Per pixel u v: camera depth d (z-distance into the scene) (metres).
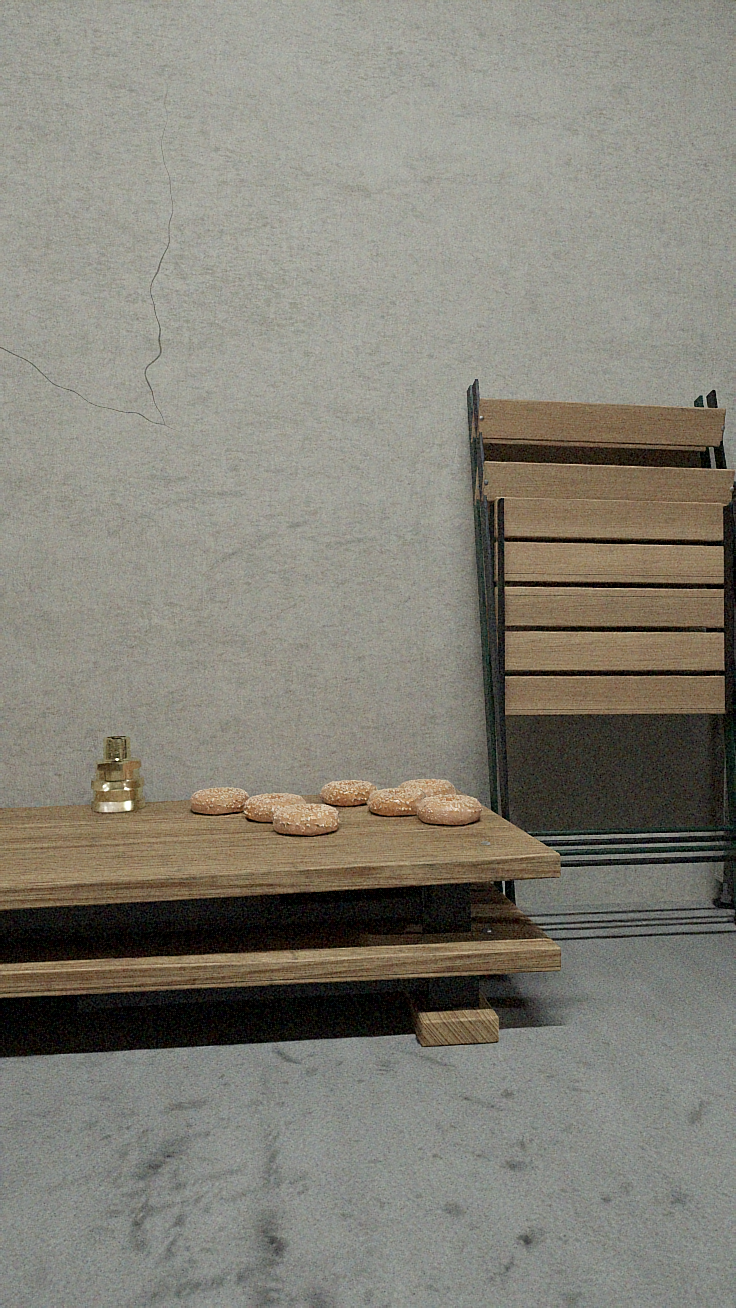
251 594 1.453
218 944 1.002
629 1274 0.613
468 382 1.501
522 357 1.514
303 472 1.463
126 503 1.425
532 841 1.057
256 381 1.452
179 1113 0.829
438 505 1.495
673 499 1.423
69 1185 0.716
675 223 1.551
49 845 1.097
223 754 1.447
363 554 1.477
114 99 1.420
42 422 1.407
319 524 1.467
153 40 1.428
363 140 1.475
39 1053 0.954
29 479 1.404
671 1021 1.040
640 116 1.541
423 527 1.491
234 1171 0.736
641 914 1.471
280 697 1.460
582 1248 0.640
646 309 1.544
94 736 1.419
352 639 1.475
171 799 1.436
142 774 1.430
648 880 1.548
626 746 1.541
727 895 1.516
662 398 1.548
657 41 1.545
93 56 1.415
